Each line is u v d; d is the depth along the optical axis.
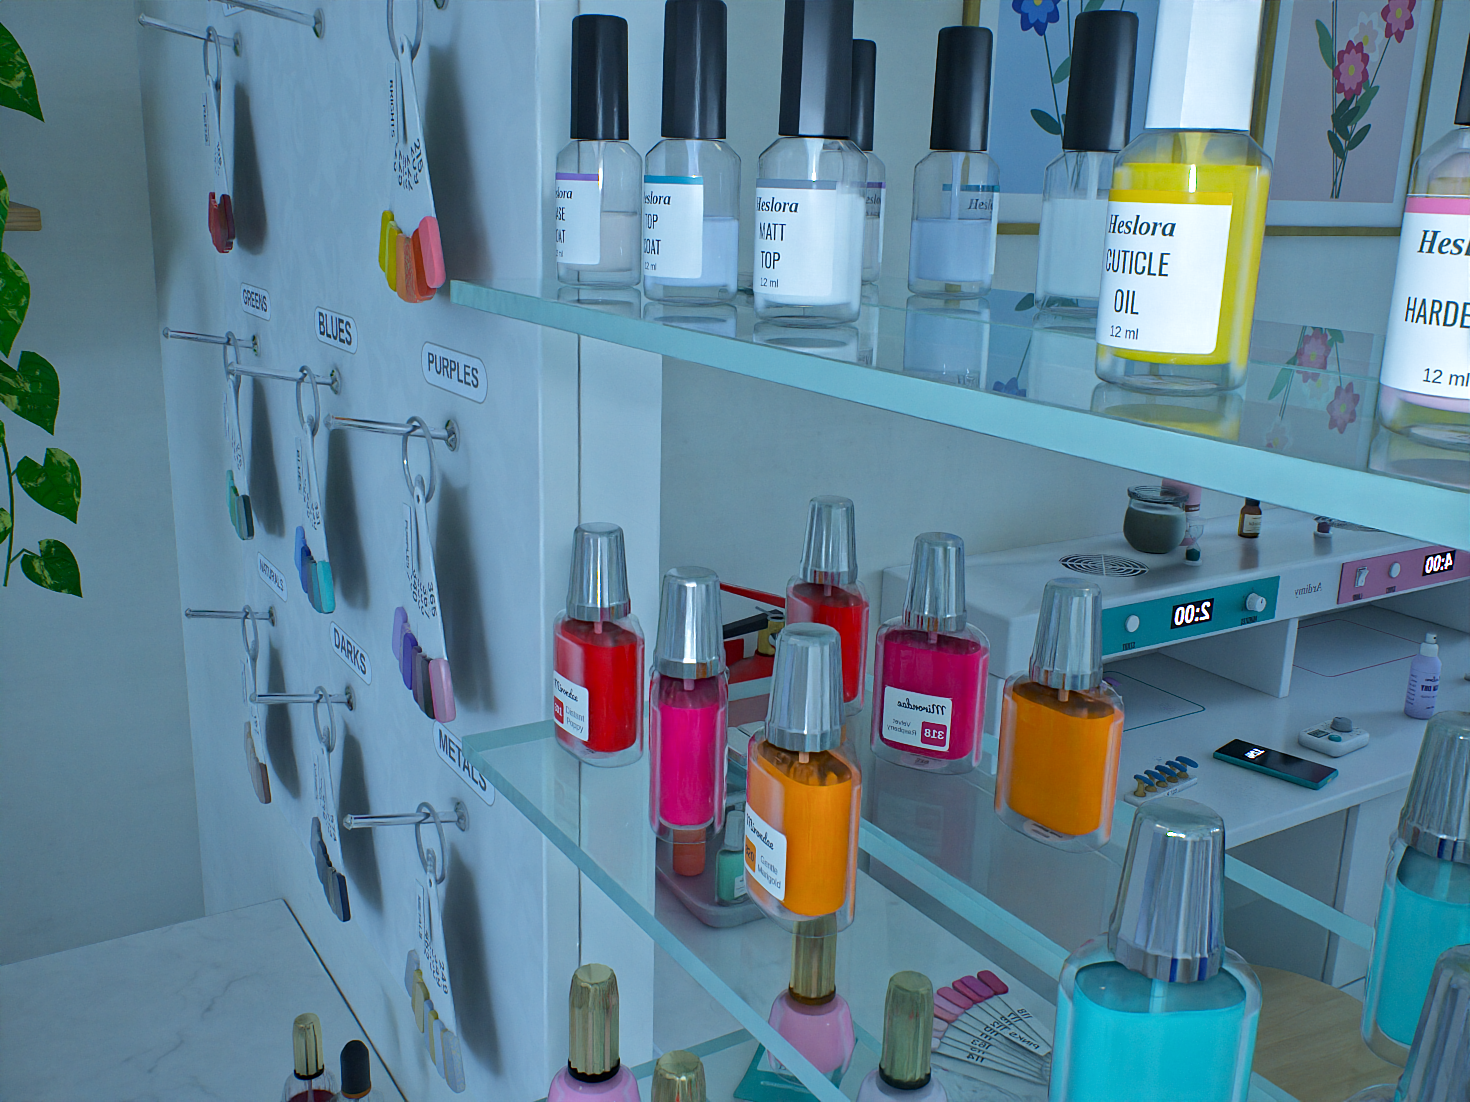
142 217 1.361
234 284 1.016
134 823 1.494
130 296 1.371
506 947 0.687
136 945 1.115
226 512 1.220
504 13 0.564
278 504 0.978
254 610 1.082
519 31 0.554
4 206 1.047
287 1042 0.997
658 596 0.549
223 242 0.918
